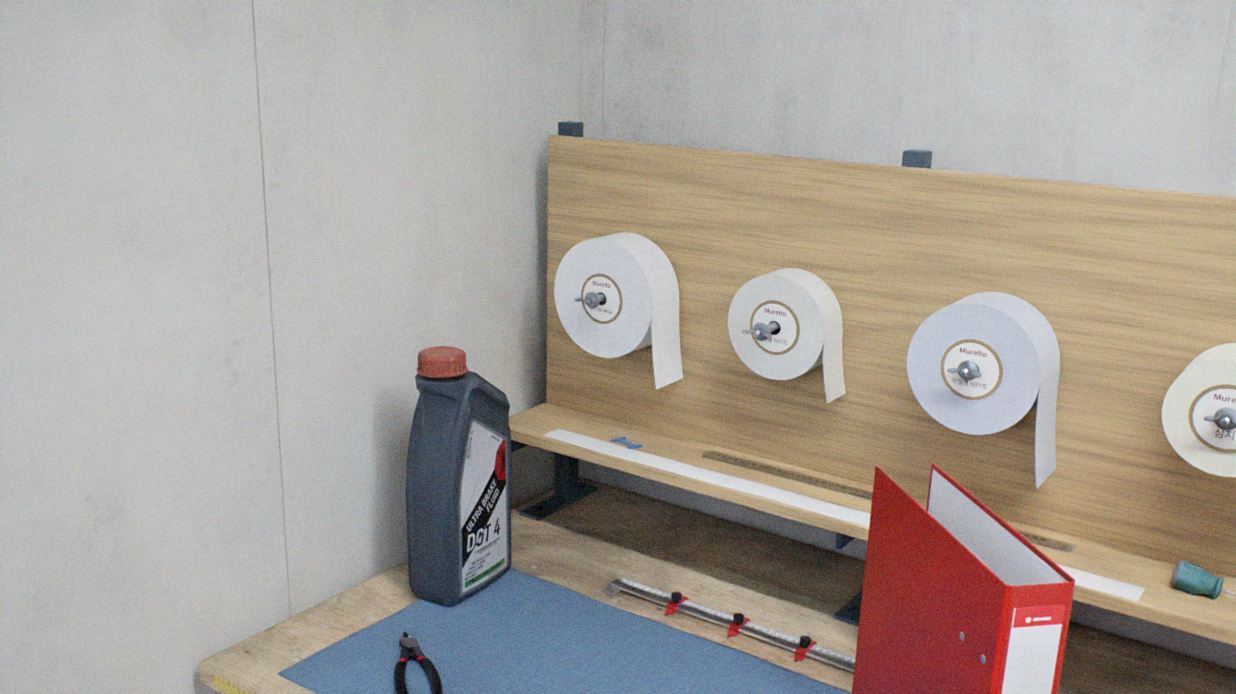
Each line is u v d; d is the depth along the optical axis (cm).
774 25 169.0
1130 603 128.7
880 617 127.6
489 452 159.9
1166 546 138.8
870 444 158.8
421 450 155.8
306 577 160.9
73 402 127.5
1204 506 135.3
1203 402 123.8
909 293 150.9
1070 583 102.2
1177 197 129.9
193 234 136.2
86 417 129.2
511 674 144.1
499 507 164.5
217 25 133.9
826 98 166.7
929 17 155.7
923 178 146.5
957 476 152.4
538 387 197.1
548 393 191.3
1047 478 145.5
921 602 117.6
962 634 109.1
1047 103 149.2
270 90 141.5
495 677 143.4
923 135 159.6
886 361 154.8
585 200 178.4
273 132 143.0
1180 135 141.0
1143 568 136.8
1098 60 144.6
